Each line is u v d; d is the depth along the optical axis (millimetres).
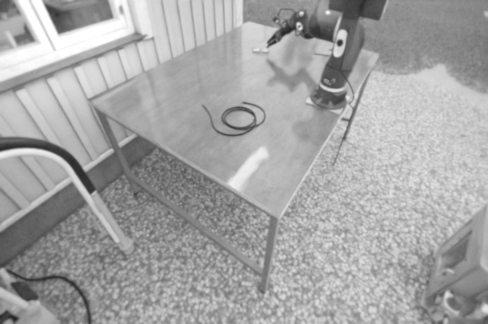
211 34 2345
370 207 1809
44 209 1555
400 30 4588
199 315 1306
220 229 1664
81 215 1724
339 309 1336
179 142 1087
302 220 1723
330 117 1240
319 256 1542
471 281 1090
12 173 1335
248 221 1710
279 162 1009
